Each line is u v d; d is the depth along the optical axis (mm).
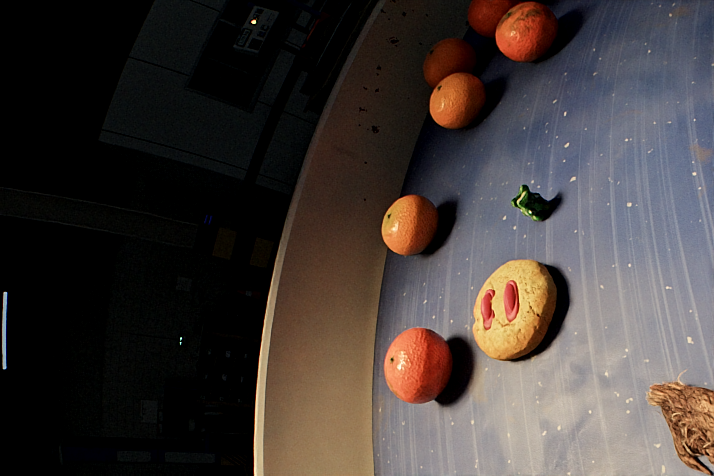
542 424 251
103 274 4858
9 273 3195
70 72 2255
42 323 4246
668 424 191
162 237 2431
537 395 254
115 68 2829
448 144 342
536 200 238
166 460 4114
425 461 339
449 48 280
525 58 245
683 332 190
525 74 268
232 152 3411
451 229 326
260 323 4833
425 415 340
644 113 195
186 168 3379
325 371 387
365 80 330
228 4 2130
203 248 2695
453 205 327
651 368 202
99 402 5881
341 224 379
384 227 315
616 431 216
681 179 184
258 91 3127
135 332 5931
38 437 4959
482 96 283
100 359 5552
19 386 4277
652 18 182
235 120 3180
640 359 206
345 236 385
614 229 214
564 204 239
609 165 215
